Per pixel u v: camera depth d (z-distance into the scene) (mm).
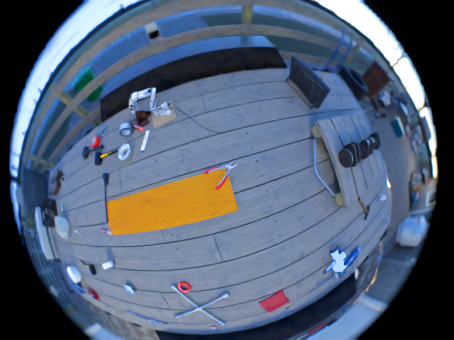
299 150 799
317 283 556
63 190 757
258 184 756
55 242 557
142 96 631
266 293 586
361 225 643
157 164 796
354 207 687
